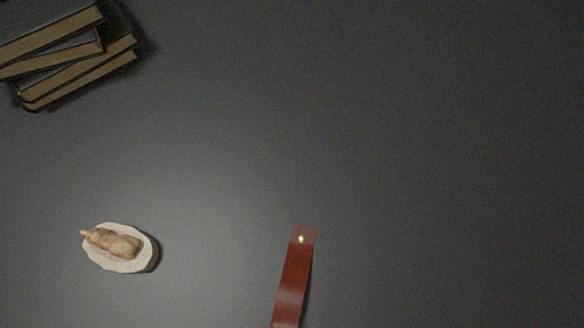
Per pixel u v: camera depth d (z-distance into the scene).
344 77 0.577
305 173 0.546
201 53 0.585
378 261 0.521
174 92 0.572
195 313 0.508
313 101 0.569
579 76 0.574
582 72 0.576
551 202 0.537
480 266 0.520
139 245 0.501
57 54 0.498
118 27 0.526
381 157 0.551
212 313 0.508
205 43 0.588
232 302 0.510
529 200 0.538
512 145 0.554
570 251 0.524
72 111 0.565
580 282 0.517
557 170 0.547
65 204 0.538
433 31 0.591
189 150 0.553
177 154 0.552
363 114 0.564
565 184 0.543
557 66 0.578
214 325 0.505
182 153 0.552
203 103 0.568
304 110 0.566
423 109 0.566
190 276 0.517
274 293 0.512
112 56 0.547
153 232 0.529
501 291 0.514
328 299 0.511
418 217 0.533
